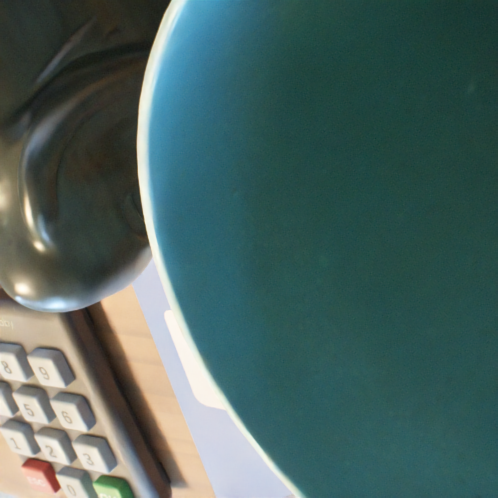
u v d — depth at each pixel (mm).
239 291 282
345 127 292
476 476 296
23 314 511
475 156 312
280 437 284
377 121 296
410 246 308
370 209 302
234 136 270
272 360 287
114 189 309
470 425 302
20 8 289
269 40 260
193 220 269
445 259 311
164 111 245
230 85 260
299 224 291
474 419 303
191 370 477
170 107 247
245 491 505
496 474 297
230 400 278
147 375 516
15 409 555
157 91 239
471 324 310
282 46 265
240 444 487
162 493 543
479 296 312
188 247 269
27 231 304
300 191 289
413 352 305
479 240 314
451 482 294
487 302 313
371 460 292
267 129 276
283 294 290
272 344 288
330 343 296
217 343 277
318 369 294
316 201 293
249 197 280
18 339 524
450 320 309
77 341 504
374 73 289
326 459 288
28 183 290
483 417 303
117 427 523
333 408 293
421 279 309
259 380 284
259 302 286
